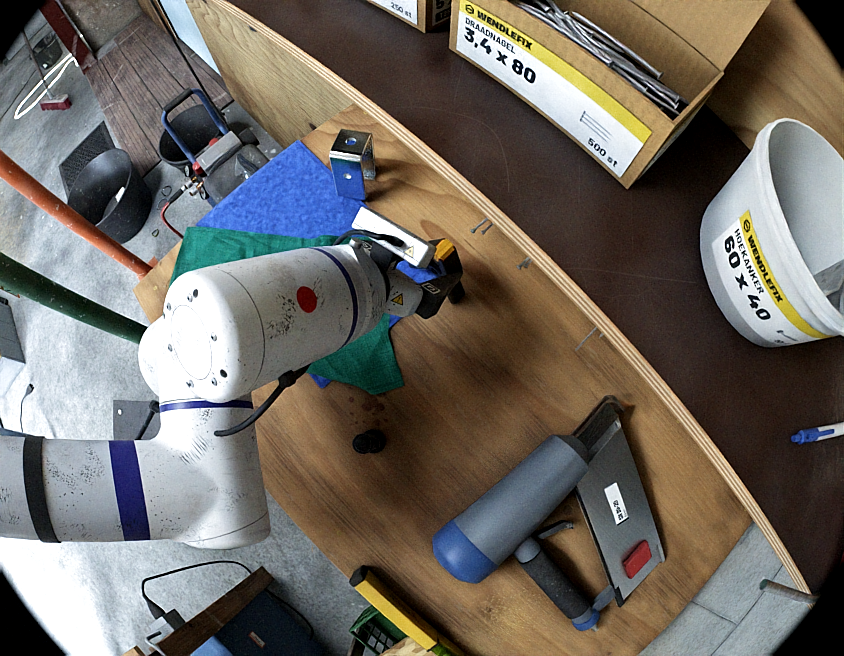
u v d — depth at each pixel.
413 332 0.700
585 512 0.585
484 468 0.648
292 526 1.408
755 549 0.541
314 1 0.301
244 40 1.072
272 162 0.775
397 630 1.302
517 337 0.697
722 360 0.224
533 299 0.712
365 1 0.298
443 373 0.684
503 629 0.576
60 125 1.922
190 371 0.299
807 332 0.170
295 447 0.656
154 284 0.724
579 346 0.640
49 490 0.238
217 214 0.750
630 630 0.563
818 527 0.190
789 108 0.204
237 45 1.161
